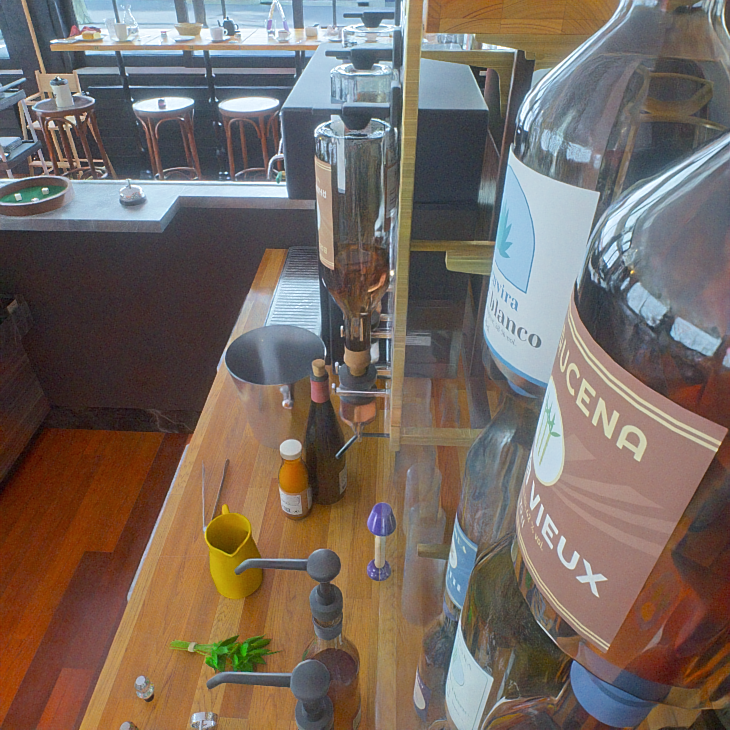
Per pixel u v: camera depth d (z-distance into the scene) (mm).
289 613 945
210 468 1191
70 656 1779
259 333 1233
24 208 1730
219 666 854
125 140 4738
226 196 1850
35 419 2372
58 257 2025
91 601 1922
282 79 4473
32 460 2417
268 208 1868
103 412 2486
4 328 2005
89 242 1982
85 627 1852
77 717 1642
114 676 867
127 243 1976
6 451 2192
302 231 1914
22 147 4058
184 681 861
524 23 397
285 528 1075
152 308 2137
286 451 996
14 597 1933
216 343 2221
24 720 1635
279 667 877
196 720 786
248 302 1689
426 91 1127
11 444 2221
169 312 2144
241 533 972
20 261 2043
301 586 983
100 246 1989
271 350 1261
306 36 3879
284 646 903
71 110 3653
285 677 482
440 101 1069
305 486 1045
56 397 2447
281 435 1193
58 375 2369
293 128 1061
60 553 2067
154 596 969
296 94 1113
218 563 913
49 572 2007
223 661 860
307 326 1551
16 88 4614
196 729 810
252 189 1892
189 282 2059
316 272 1779
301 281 1737
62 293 2118
